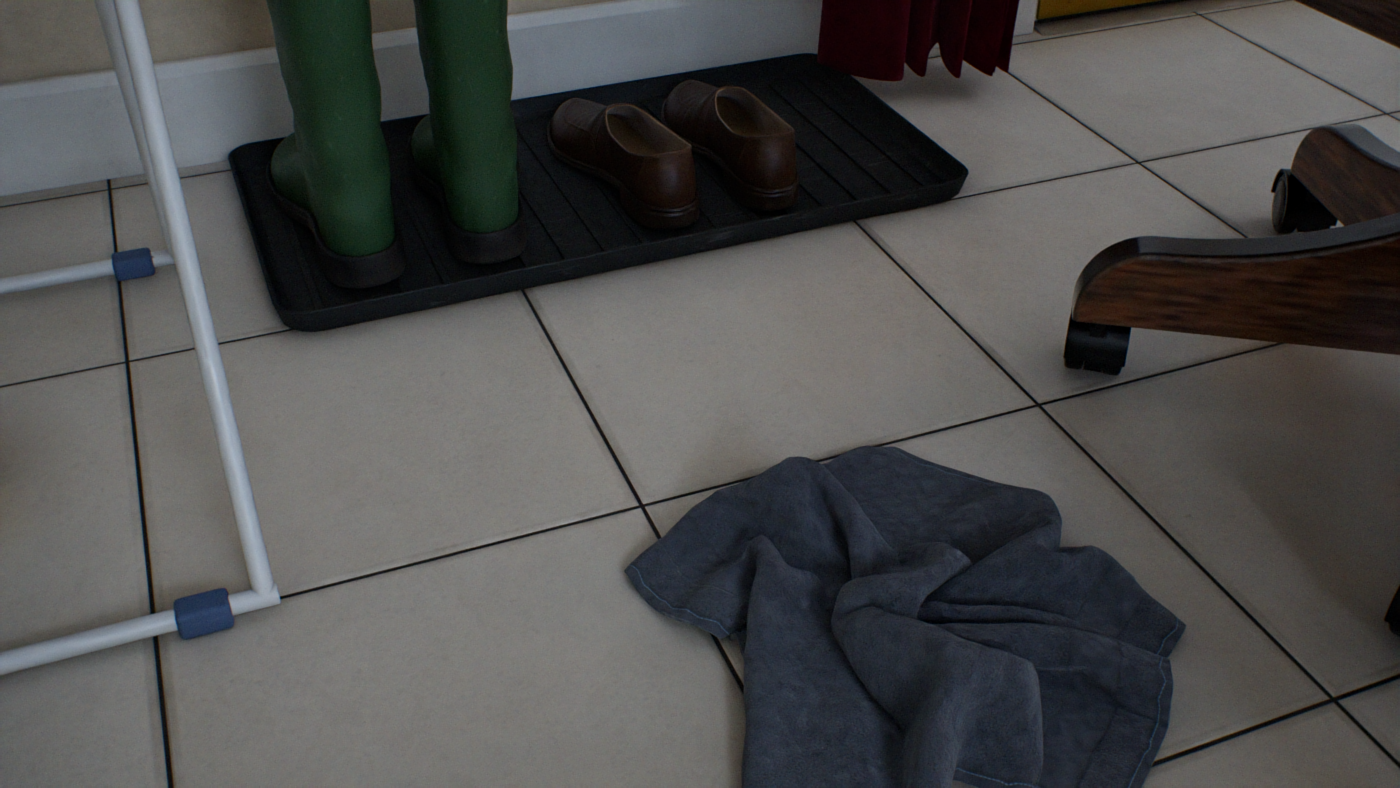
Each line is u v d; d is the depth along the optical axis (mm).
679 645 957
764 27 1728
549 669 938
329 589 1001
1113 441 1147
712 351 1253
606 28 1650
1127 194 1503
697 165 1543
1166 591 1002
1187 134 1627
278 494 1087
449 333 1275
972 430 1158
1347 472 1115
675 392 1201
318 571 1016
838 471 1088
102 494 1086
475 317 1297
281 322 1289
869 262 1383
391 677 932
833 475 1085
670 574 1002
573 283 1348
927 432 1158
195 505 1076
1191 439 1149
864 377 1220
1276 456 1131
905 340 1268
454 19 1213
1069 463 1123
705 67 1727
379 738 890
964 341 1267
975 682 850
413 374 1221
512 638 962
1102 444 1143
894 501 1074
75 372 1224
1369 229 1093
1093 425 1164
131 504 1077
